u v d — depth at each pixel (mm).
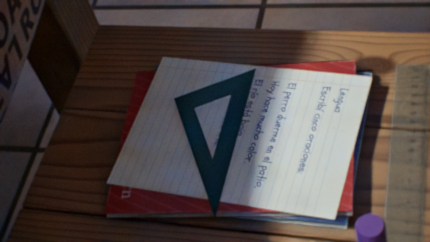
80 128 798
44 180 768
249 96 755
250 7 1504
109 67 840
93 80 834
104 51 856
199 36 839
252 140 723
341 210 662
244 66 779
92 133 791
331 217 659
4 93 793
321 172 687
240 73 774
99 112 805
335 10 1451
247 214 687
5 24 780
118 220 722
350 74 745
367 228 565
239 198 689
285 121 728
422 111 723
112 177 732
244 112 745
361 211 676
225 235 690
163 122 758
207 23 1500
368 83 734
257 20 1480
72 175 765
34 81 1506
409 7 1417
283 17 1468
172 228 705
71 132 797
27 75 1520
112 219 725
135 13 1559
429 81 741
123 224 719
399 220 663
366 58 774
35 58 1089
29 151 1407
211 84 774
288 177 692
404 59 763
